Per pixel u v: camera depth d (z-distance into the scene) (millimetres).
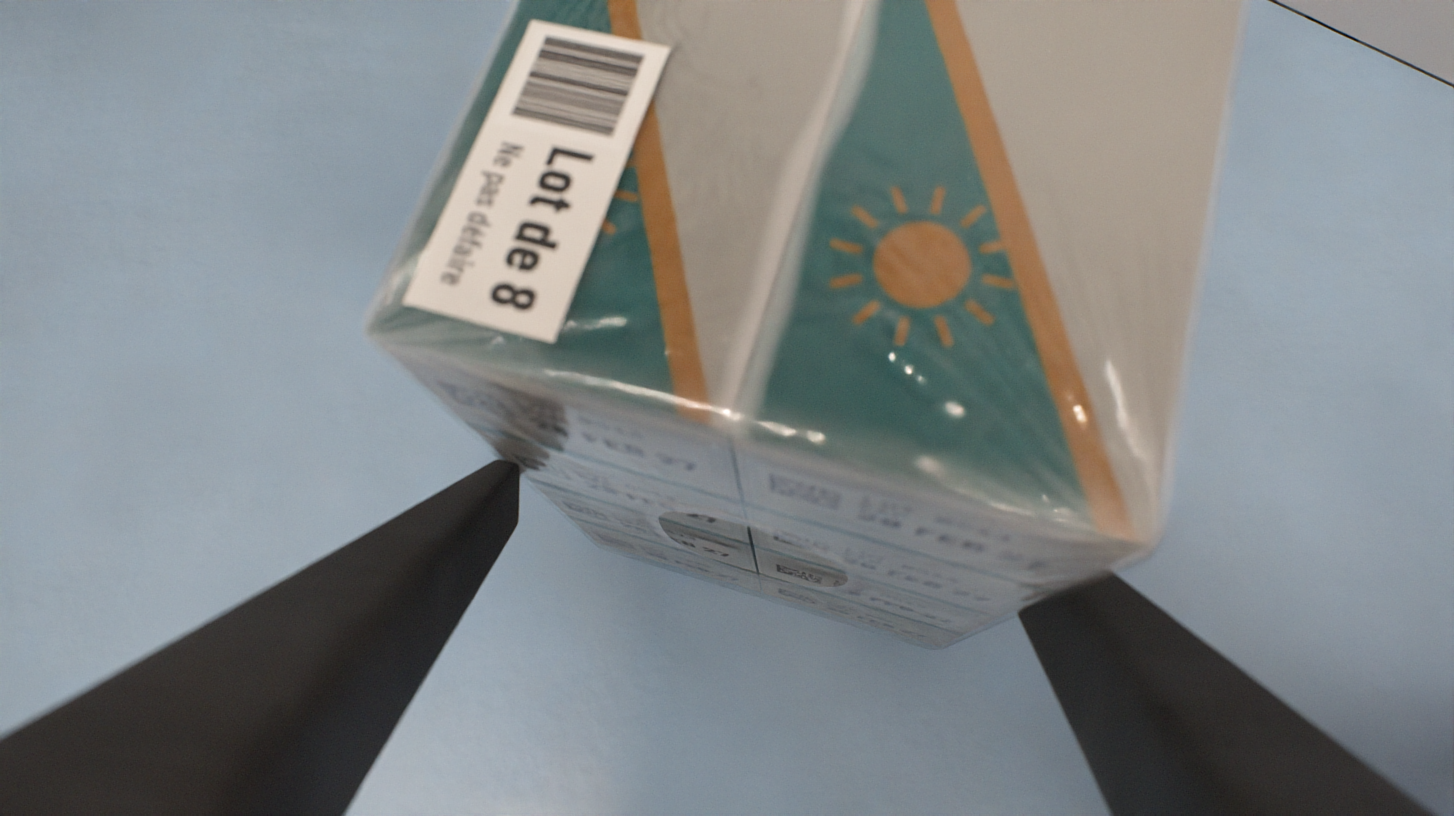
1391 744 177
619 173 93
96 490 219
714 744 188
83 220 245
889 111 95
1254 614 187
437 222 95
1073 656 105
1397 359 202
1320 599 187
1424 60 223
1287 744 80
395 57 255
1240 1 96
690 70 99
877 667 190
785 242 91
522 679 195
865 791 182
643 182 95
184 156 250
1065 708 106
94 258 241
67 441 224
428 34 257
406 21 259
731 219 92
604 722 191
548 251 91
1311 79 227
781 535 124
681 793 185
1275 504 194
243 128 251
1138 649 95
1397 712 179
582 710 192
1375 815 71
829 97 96
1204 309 210
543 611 200
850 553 121
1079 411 83
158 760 65
